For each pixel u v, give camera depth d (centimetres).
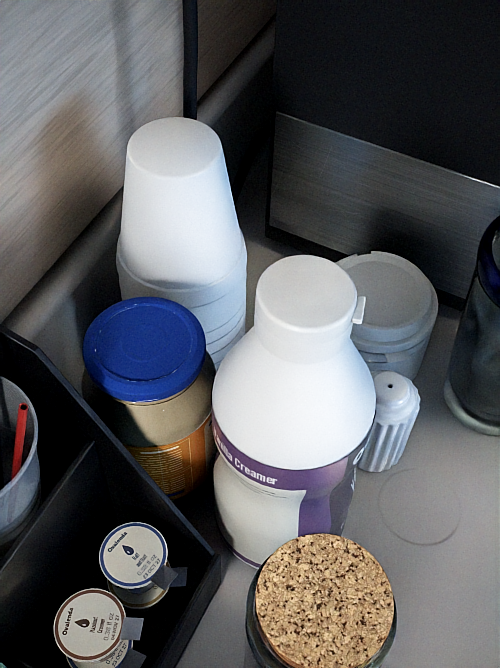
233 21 62.8
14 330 48.8
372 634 34.2
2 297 48.2
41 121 45.0
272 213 63.1
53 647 46.8
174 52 56.0
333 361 36.2
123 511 47.6
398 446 51.7
